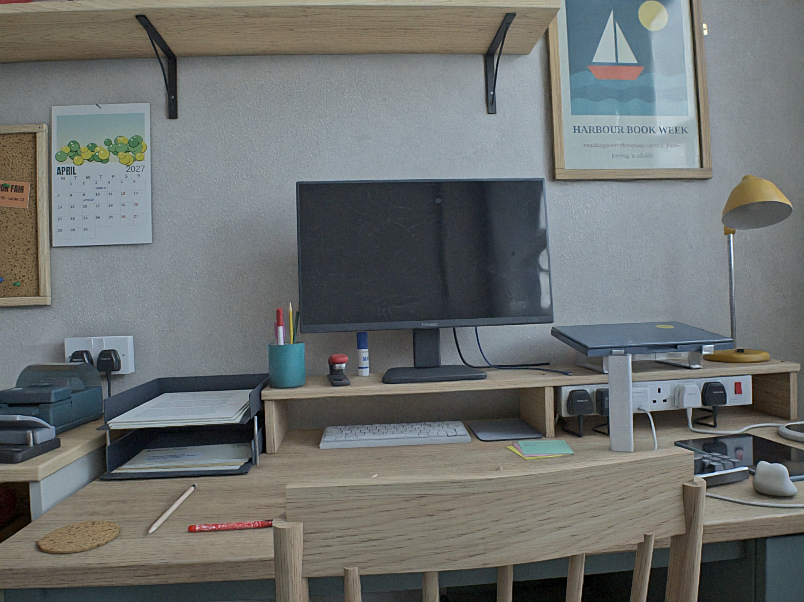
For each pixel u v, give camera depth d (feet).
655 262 4.462
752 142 4.533
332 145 4.268
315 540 1.479
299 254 3.746
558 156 4.336
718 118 4.510
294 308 4.242
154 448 3.583
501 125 4.369
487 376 3.753
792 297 4.556
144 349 4.155
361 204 3.807
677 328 3.969
